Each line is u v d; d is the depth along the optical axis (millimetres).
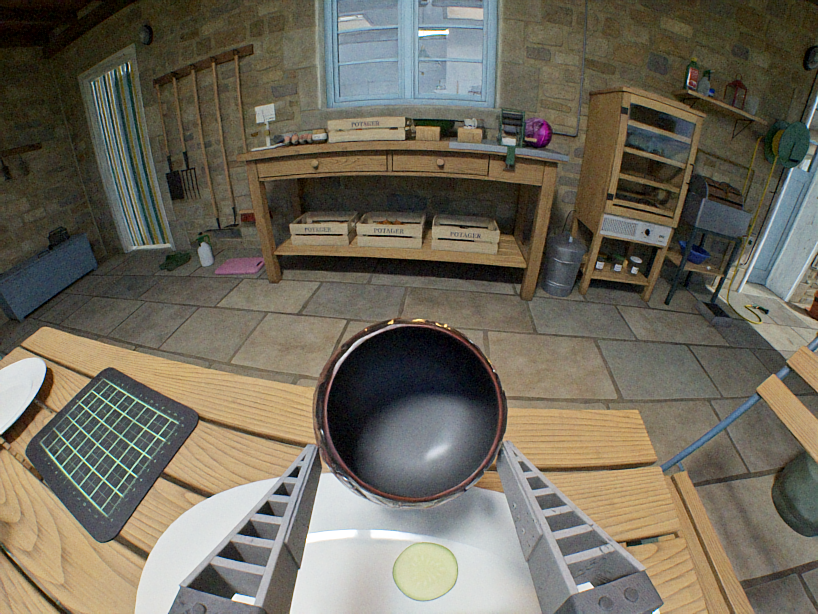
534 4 1257
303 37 1552
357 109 1843
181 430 266
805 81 927
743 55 1018
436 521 198
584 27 1264
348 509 203
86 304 1862
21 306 1605
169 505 200
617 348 1443
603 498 212
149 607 112
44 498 165
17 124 1406
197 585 60
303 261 2300
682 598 125
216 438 267
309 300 1841
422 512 201
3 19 802
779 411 307
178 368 345
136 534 169
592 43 1323
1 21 801
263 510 94
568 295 1881
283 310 1751
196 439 262
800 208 1639
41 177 1799
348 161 1510
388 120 1361
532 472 111
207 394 314
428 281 2019
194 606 51
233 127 1968
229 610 53
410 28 1553
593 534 78
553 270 1799
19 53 1190
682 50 1158
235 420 288
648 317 1677
